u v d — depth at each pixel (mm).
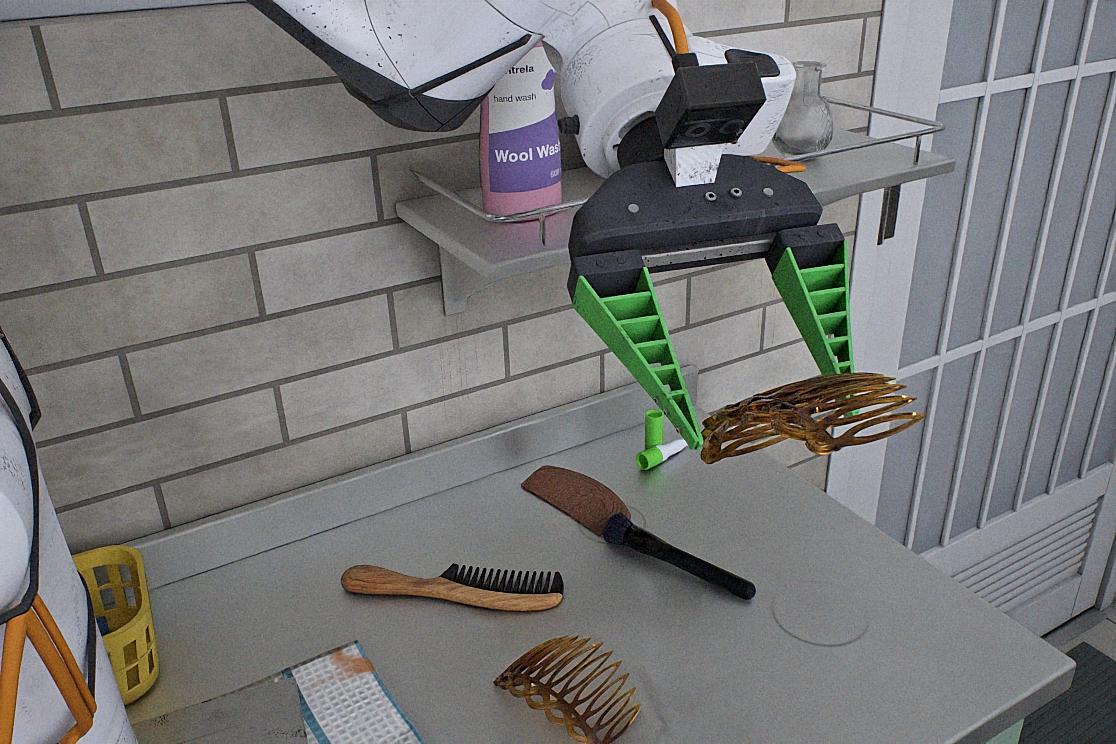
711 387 1149
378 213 843
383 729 702
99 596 799
